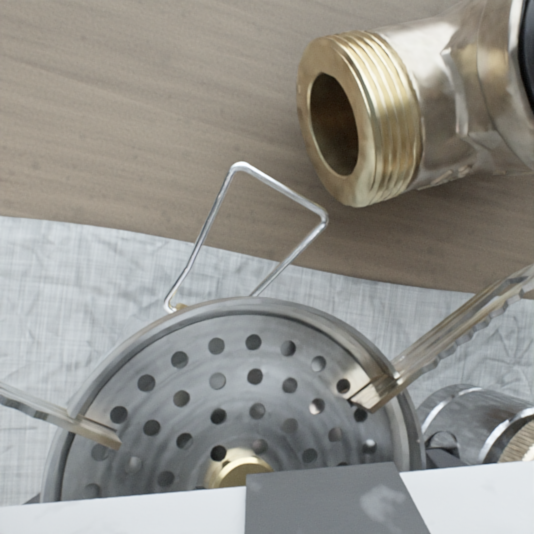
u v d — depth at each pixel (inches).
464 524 2.27
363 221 9.24
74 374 8.03
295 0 8.80
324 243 9.06
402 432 5.48
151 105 8.23
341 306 9.14
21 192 7.78
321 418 5.27
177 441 5.31
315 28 8.90
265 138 8.73
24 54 7.73
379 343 9.36
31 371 7.86
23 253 7.77
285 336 5.15
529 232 10.18
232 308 5.00
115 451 4.75
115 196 8.13
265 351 5.10
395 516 2.28
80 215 8.00
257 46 8.65
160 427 4.87
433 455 5.67
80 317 8.02
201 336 4.93
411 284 9.53
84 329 8.04
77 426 4.37
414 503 2.37
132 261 8.19
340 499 2.44
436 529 2.25
